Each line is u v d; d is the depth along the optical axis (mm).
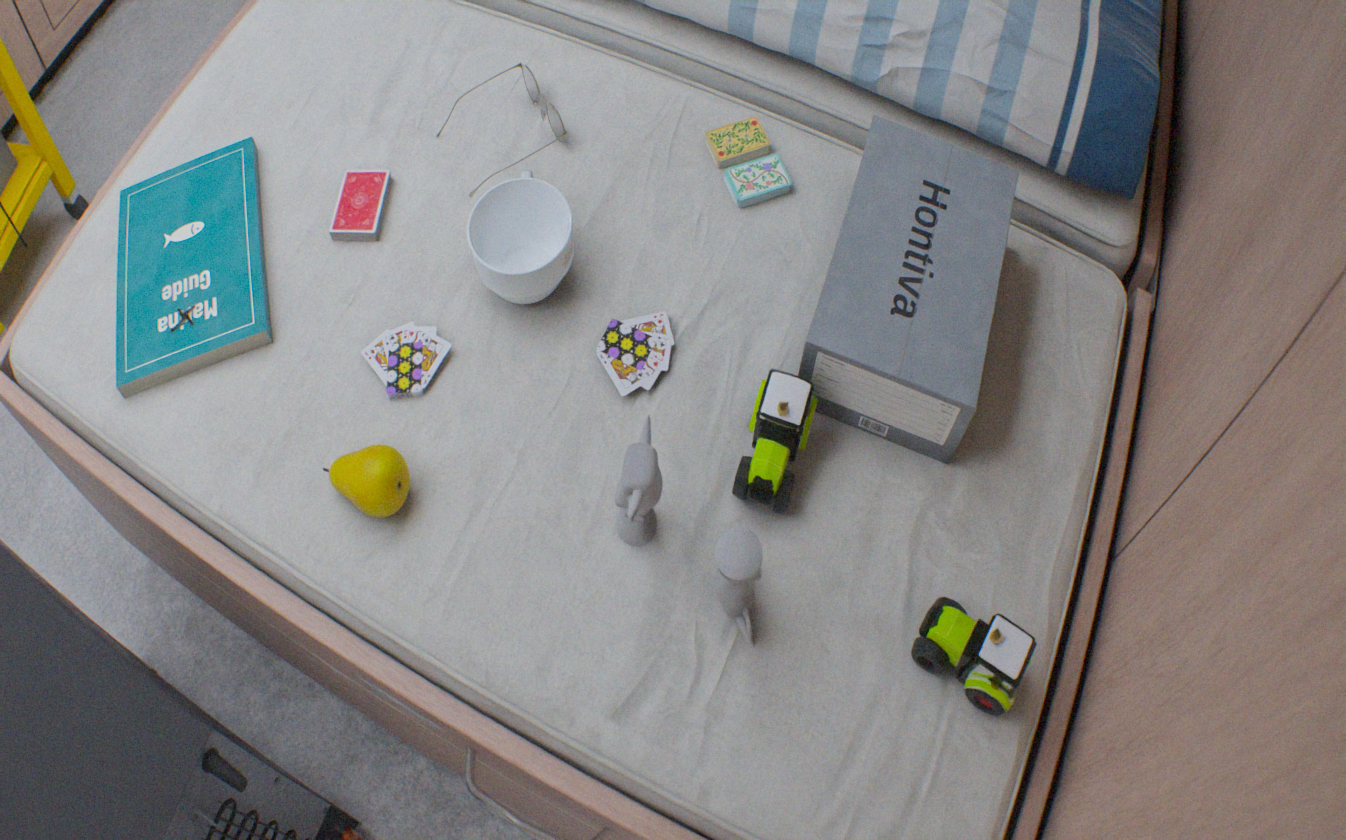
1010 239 1153
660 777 895
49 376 1090
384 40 1315
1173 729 671
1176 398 964
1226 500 723
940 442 996
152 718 913
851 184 1188
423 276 1134
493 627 953
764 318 1104
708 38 1302
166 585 1609
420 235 1161
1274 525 604
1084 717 917
